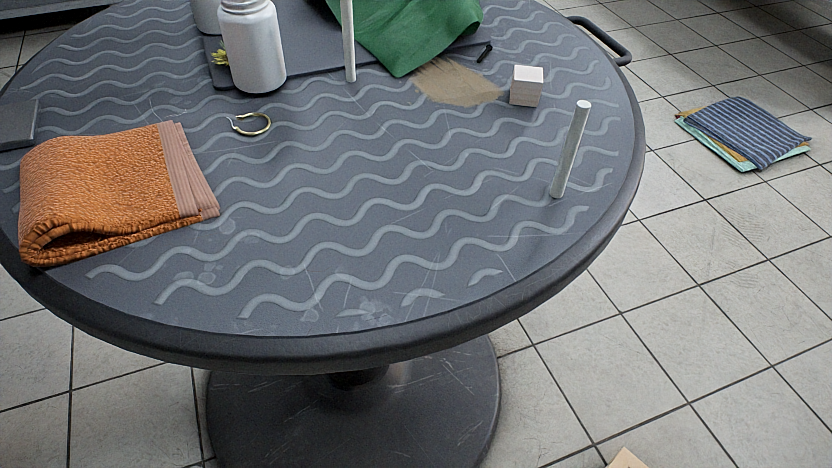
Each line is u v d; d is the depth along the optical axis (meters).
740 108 1.544
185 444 0.867
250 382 0.909
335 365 0.313
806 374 0.988
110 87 0.476
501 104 0.476
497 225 0.374
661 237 1.217
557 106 0.476
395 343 0.313
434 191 0.395
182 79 0.488
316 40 0.536
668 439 0.897
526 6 0.614
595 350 1.011
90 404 0.907
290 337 0.309
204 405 0.913
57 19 1.843
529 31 0.572
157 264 0.341
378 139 0.436
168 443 0.867
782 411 0.936
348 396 0.861
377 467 0.819
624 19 1.970
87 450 0.854
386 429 0.854
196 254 0.347
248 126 0.442
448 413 0.882
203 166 0.407
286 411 0.871
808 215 1.283
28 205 0.338
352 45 0.466
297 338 0.309
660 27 1.936
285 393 0.891
